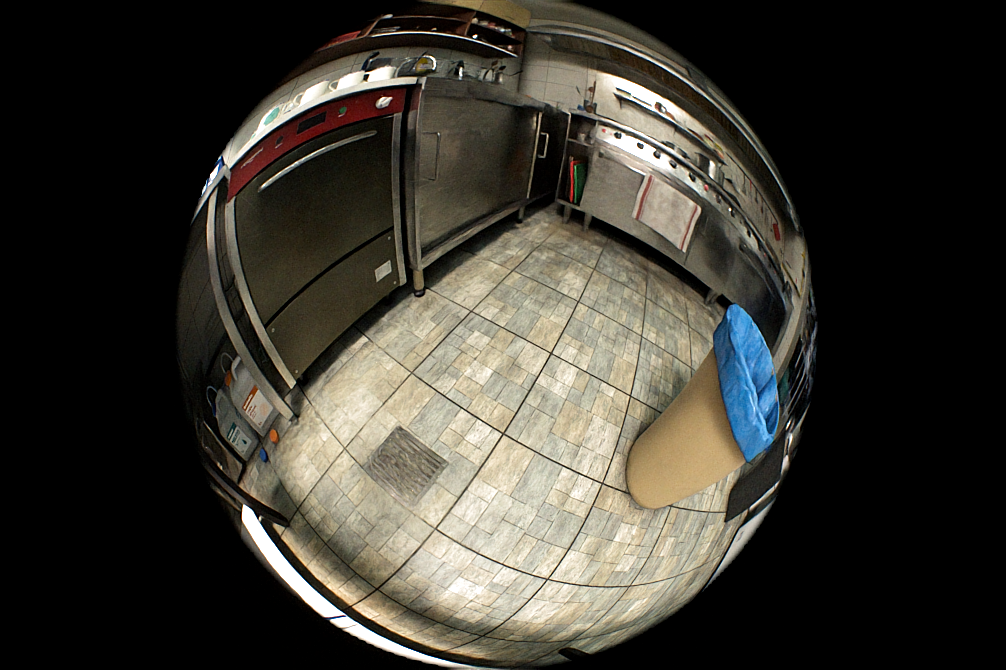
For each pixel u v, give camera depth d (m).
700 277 1.206
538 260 1.292
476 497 0.555
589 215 1.541
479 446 0.655
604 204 1.373
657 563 0.322
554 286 1.157
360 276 0.706
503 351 0.882
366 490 0.510
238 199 0.149
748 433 0.169
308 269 0.503
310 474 0.478
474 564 0.416
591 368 0.868
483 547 0.456
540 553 0.447
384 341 0.852
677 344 1.005
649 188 1.071
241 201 0.166
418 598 0.290
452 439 0.659
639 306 1.153
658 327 1.066
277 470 0.423
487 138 0.846
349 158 0.438
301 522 0.335
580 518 0.518
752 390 0.182
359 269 0.690
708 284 1.182
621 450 0.661
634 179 1.145
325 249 0.532
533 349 0.900
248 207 0.208
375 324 0.897
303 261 0.476
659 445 0.472
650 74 0.567
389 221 0.705
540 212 1.775
